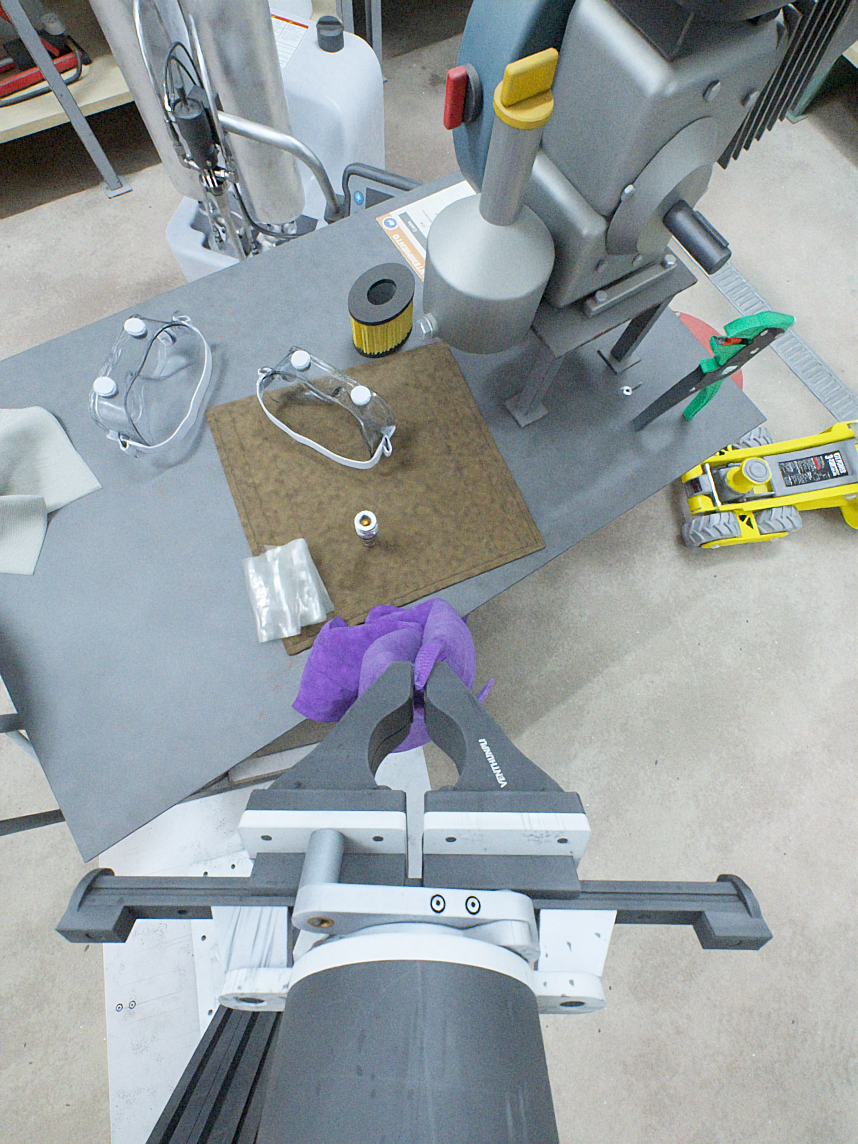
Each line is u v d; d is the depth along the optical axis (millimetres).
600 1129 901
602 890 109
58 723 447
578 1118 902
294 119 1074
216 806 570
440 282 376
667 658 1143
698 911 106
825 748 1116
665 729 1099
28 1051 867
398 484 531
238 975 93
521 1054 75
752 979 983
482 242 352
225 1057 350
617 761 1073
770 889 1029
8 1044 867
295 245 609
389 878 107
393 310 523
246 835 107
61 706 451
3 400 525
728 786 1078
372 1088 67
